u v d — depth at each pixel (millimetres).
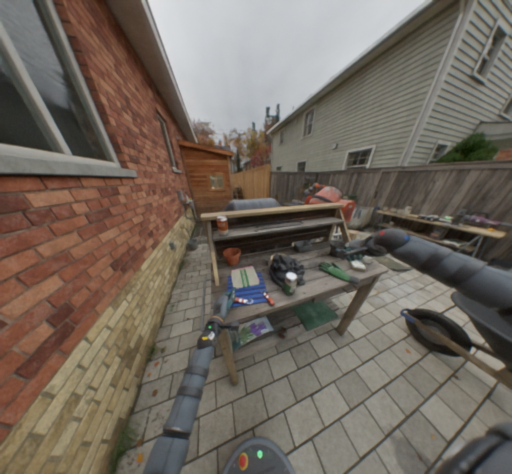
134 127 1532
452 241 2470
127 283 1064
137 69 1822
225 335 630
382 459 699
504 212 2087
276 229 899
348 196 4328
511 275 175
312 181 6110
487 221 2174
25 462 420
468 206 2419
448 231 2700
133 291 1112
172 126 3485
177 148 3683
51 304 578
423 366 1059
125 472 677
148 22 1480
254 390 971
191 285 1967
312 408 882
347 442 754
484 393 898
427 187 2889
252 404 905
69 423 559
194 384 295
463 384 948
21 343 470
